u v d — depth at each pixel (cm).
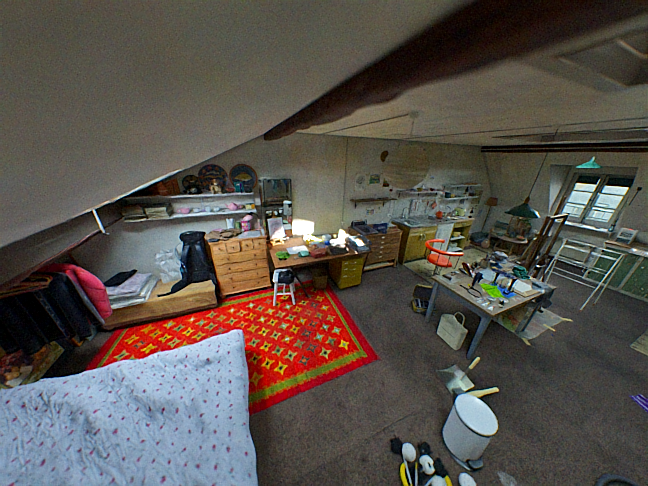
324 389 201.9
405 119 182.7
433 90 103.8
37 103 11.8
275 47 19.1
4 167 18.1
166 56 13.0
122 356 227.7
